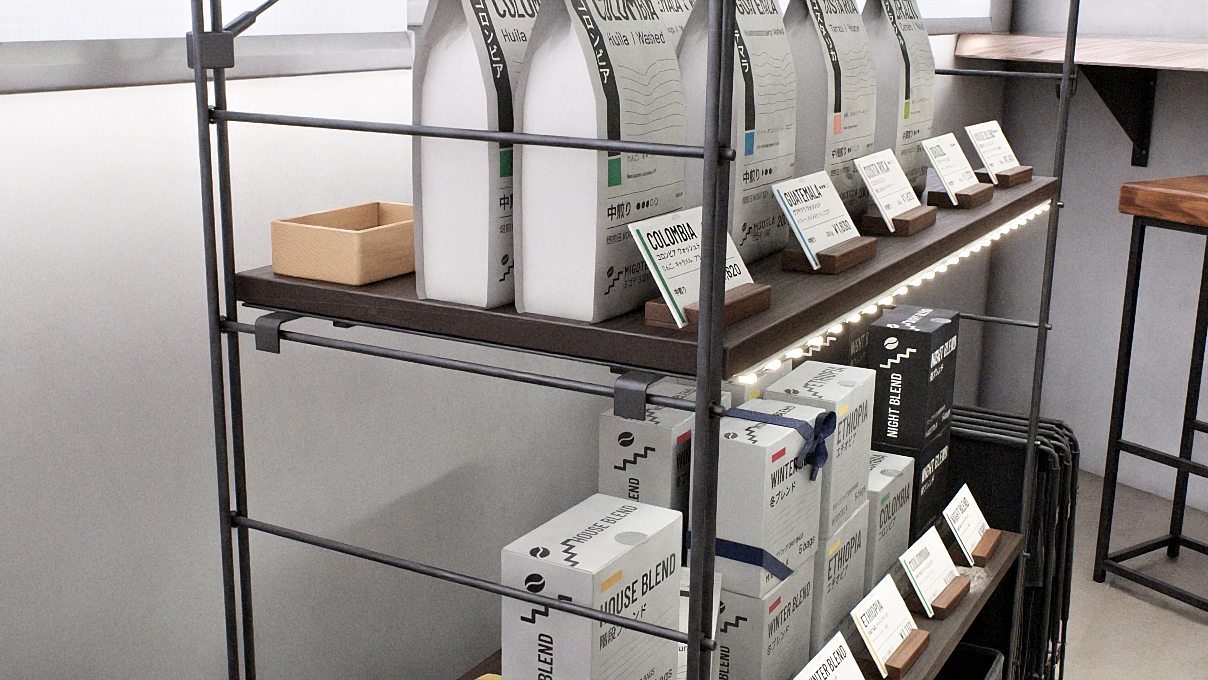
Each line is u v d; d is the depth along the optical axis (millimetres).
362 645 1239
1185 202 2199
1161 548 2614
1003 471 1511
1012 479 1507
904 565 1279
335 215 900
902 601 1239
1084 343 2998
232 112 810
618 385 711
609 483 1079
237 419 871
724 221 676
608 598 799
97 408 936
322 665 1192
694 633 716
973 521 1447
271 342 825
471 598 1391
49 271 886
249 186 1035
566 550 809
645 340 722
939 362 1395
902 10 1187
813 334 804
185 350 1000
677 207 803
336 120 773
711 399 693
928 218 1076
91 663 962
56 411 906
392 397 1229
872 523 1270
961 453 1529
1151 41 2375
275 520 1112
